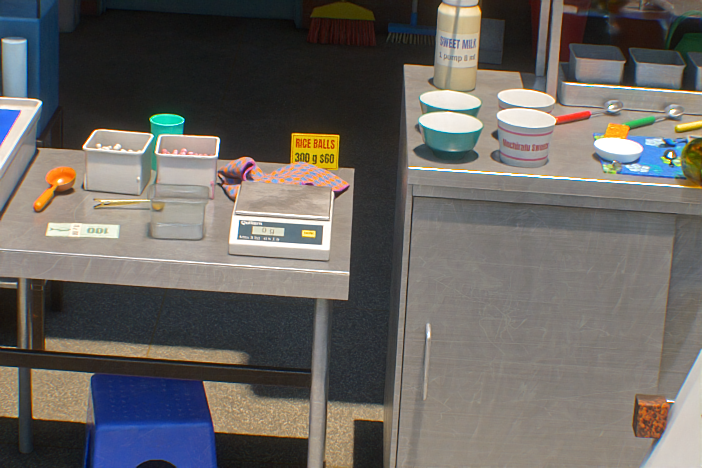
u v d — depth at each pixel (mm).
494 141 3396
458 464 3407
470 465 3407
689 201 3227
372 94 6921
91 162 3604
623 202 3234
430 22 7804
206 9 7917
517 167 3257
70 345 4585
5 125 3679
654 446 2078
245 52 7387
